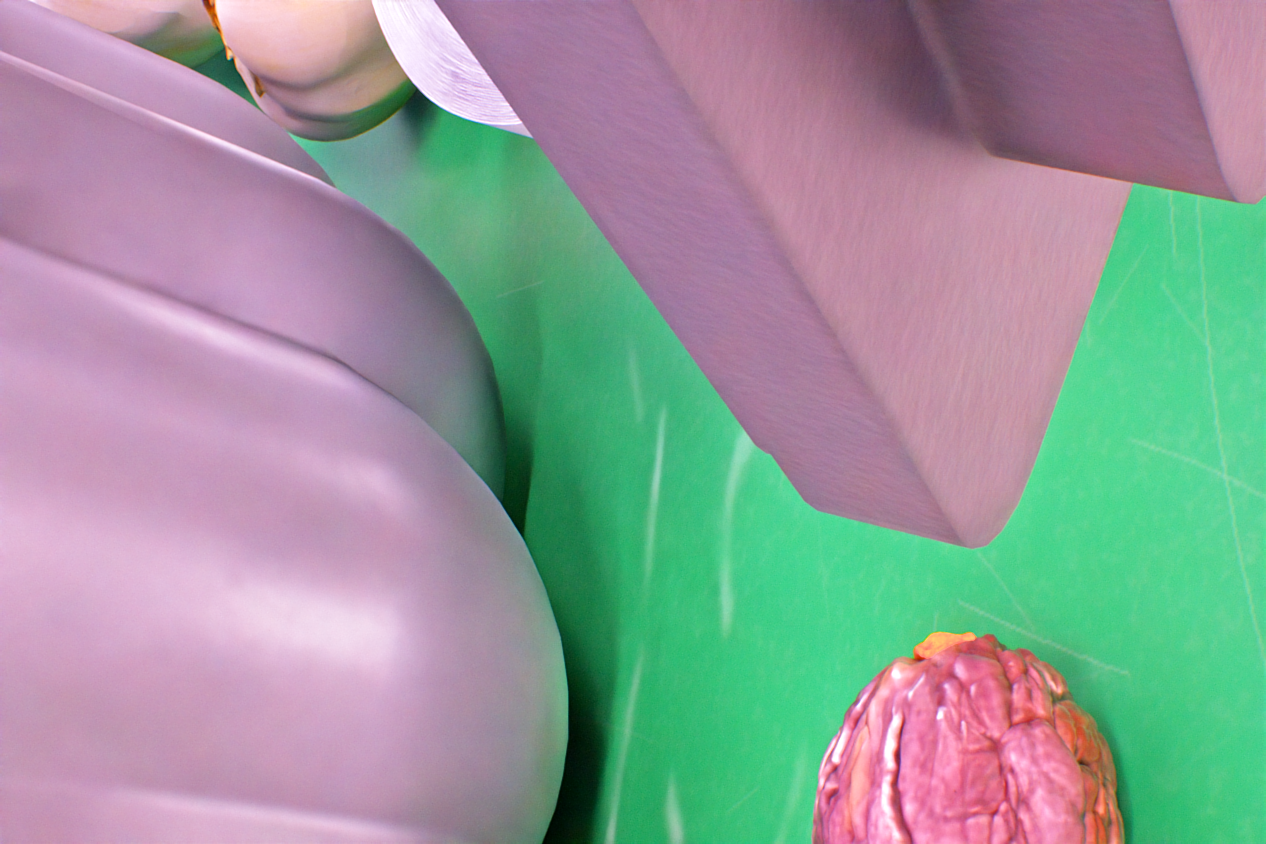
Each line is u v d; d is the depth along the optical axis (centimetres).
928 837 22.1
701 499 30.0
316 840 25.5
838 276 7.0
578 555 32.0
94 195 27.8
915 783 22.3
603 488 31.8
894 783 22.5
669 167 6.5
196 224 28.5
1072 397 25.1
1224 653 22.8
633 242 7.0
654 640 30.3
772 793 27.8
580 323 33.0
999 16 7.0
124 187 28.0
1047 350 8.6
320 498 26.2
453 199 36.5
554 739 28.5
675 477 30.5
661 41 5.9
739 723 28.6
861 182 7.0
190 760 24.7
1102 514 24.4
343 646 25.8
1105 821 22.4
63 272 26.5
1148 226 24.6
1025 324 8.4
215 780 24.9
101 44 31.9
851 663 27.1
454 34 26.7
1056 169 8.3
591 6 5.8
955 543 8.4
